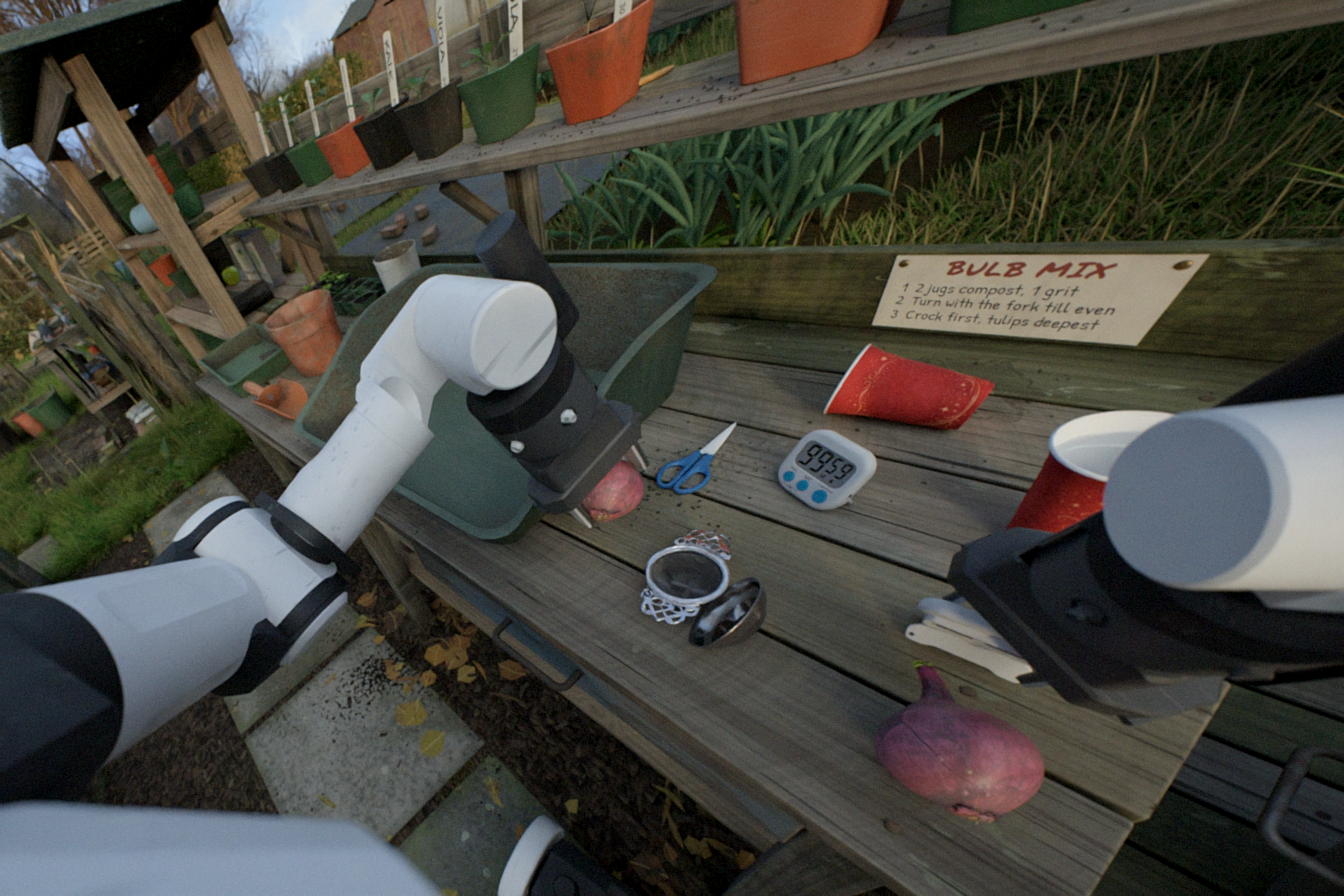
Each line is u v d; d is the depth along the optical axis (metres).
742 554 0.505
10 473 4.582
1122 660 0.238
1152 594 0.204
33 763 0.115
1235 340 0.434
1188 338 0.452
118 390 4.371
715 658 0.452
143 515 2.819
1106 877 0.489
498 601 0.598
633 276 0.654
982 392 0.465
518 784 1.199
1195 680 0.258
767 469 0.557
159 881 0.057
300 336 1.147
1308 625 0.177
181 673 0.237
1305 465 0.142
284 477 1.846
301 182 1.270
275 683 1.712
